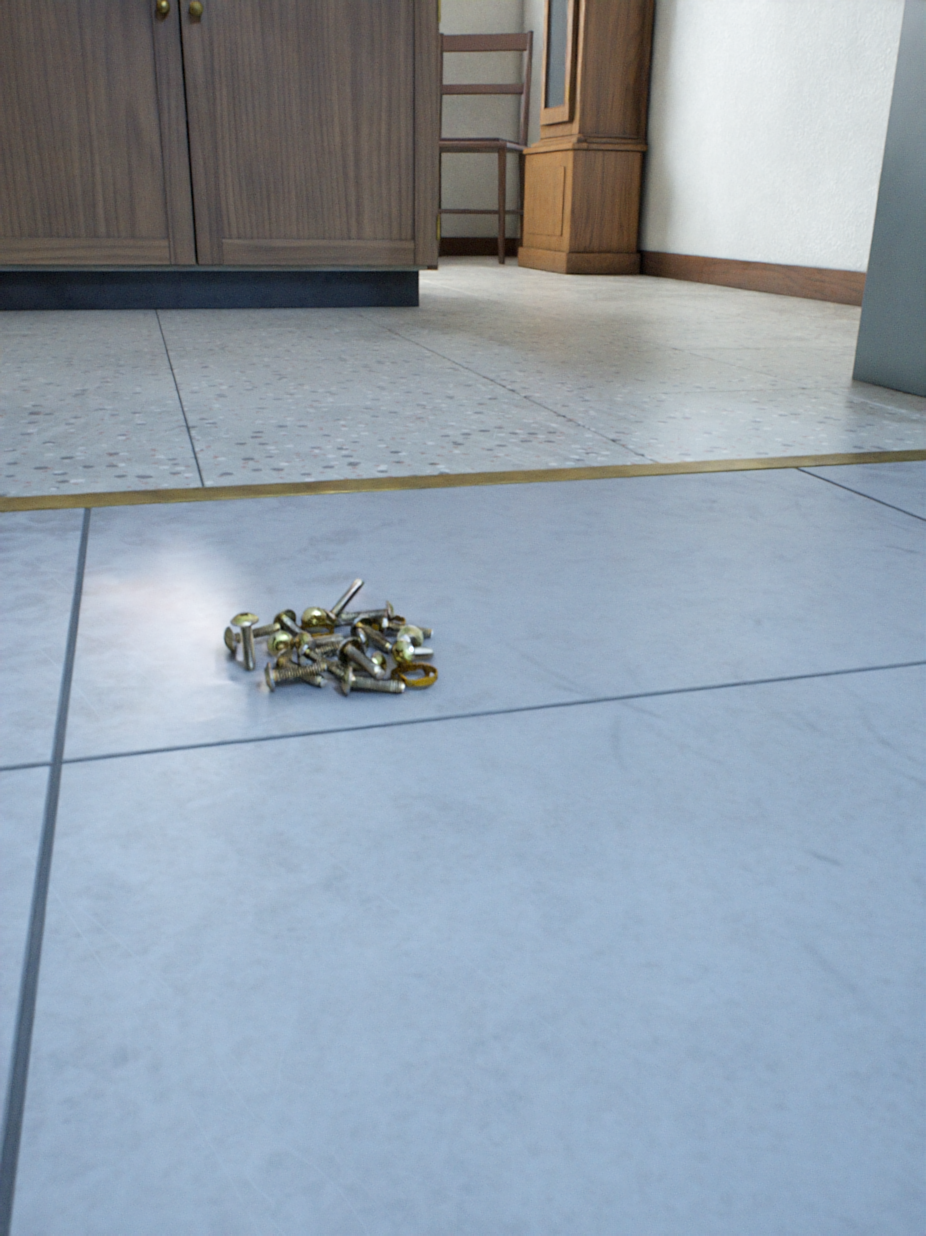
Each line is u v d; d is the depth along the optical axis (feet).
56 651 1.799
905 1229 0.801
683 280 11.330
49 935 1.105
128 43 6.678
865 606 2.067
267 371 4.806
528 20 14.936
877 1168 0.852
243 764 1.447
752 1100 0.915
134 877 1.202
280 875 1.210
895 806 1.371
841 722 1.594
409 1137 0.873
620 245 12.100
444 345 5.798
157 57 6.733
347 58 7.051
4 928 1.115
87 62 6.652
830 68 8.731
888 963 1.085
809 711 1.628
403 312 7.527
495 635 1.897
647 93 11.776
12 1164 0.849
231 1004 1.014
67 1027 0.983
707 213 10.780
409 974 1.058
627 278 11.551
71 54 6.614
